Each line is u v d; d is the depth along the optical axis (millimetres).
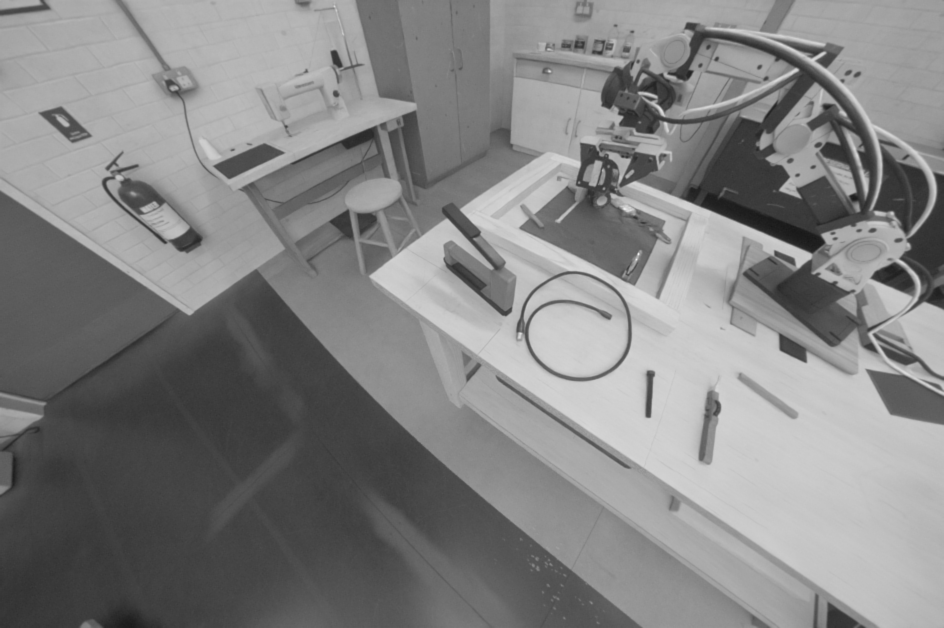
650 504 795
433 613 780
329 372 1325
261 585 812
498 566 858
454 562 868
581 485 857
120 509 930
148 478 1005
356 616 772
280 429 1152
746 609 665
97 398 1226
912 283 1588
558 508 963
